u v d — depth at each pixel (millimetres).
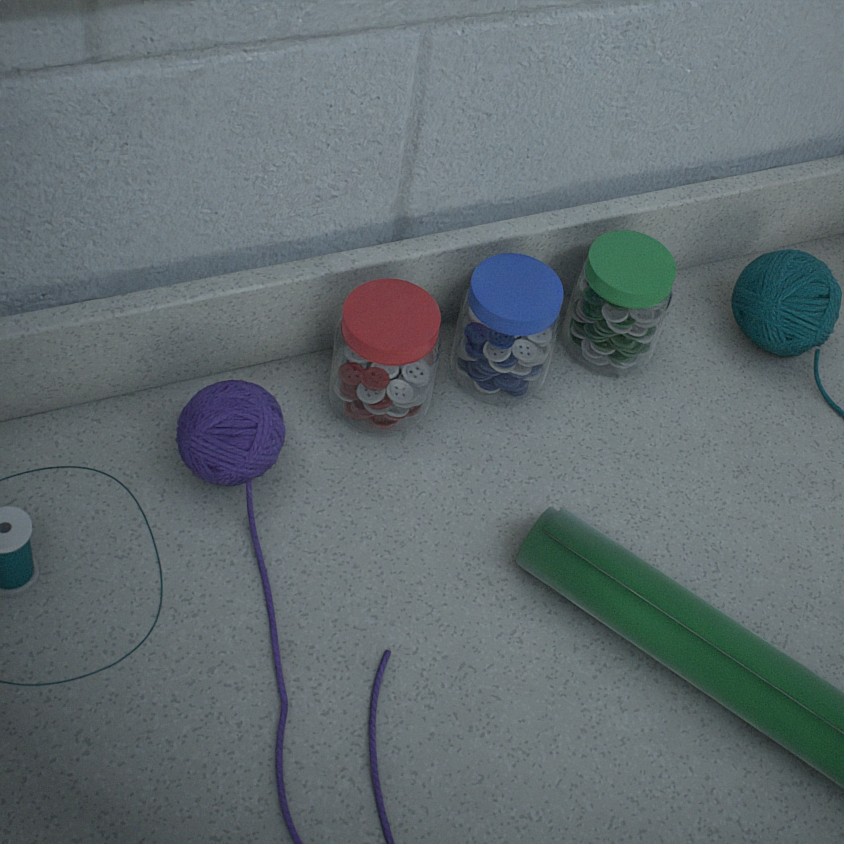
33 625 763
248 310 879
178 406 887
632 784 761
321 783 730
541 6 854
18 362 821
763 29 963
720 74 977
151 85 766
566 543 820
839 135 1098
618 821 745
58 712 731
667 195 1005
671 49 935
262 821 710
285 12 770
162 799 708
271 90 806
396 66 836
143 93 767
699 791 766
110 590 786
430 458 895
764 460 946
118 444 858
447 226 966
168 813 704
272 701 757
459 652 799
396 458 890
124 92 761
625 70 930
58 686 741
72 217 809
